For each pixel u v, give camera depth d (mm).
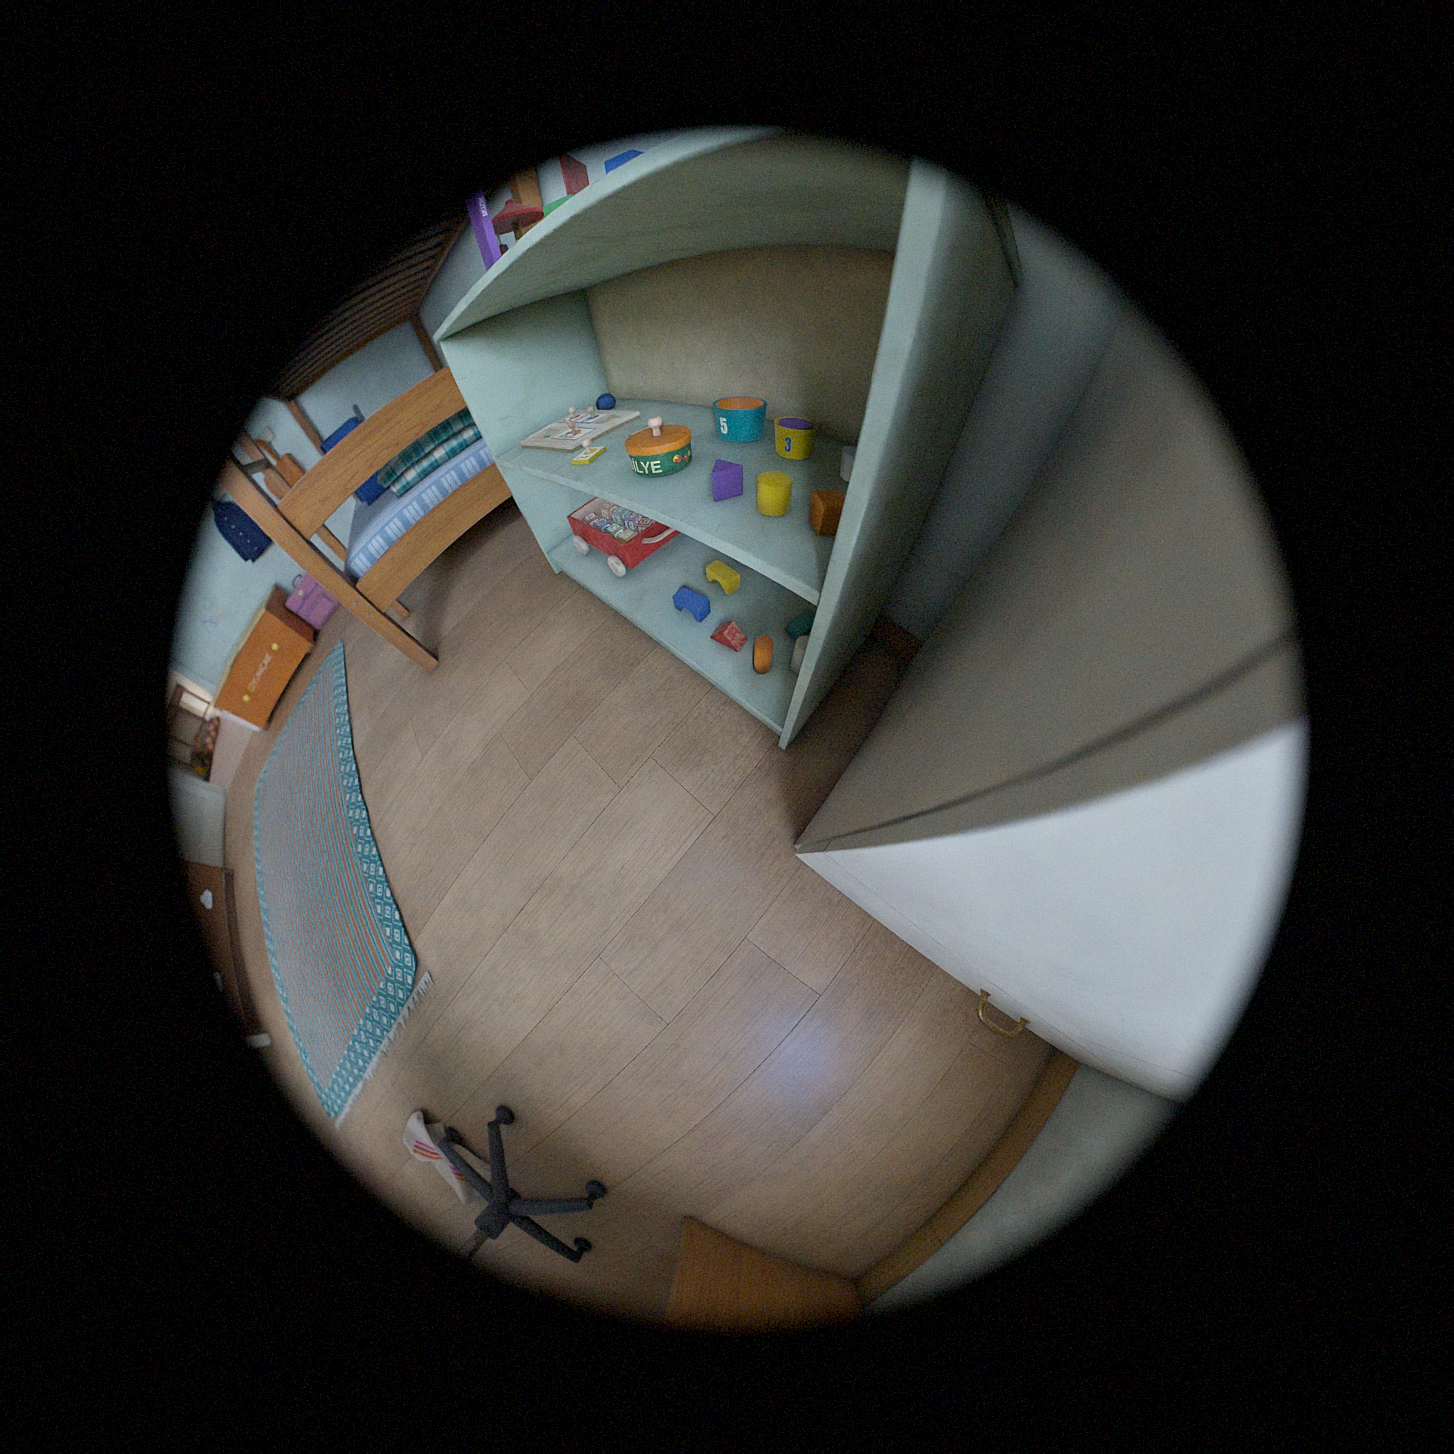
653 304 338
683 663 748
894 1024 448
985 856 102
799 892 560
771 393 423
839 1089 401
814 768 649
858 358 293
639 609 702
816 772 646
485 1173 236
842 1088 401
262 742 709
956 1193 225
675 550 780
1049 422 199
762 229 126
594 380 547
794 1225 246
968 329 106
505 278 117
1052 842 68
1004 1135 277
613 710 706
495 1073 383
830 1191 288
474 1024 426
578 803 627
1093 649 69
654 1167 324
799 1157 336
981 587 329
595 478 389
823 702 704
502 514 1118
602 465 408
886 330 85
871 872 247
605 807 625
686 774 649
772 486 291
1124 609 56
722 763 657
